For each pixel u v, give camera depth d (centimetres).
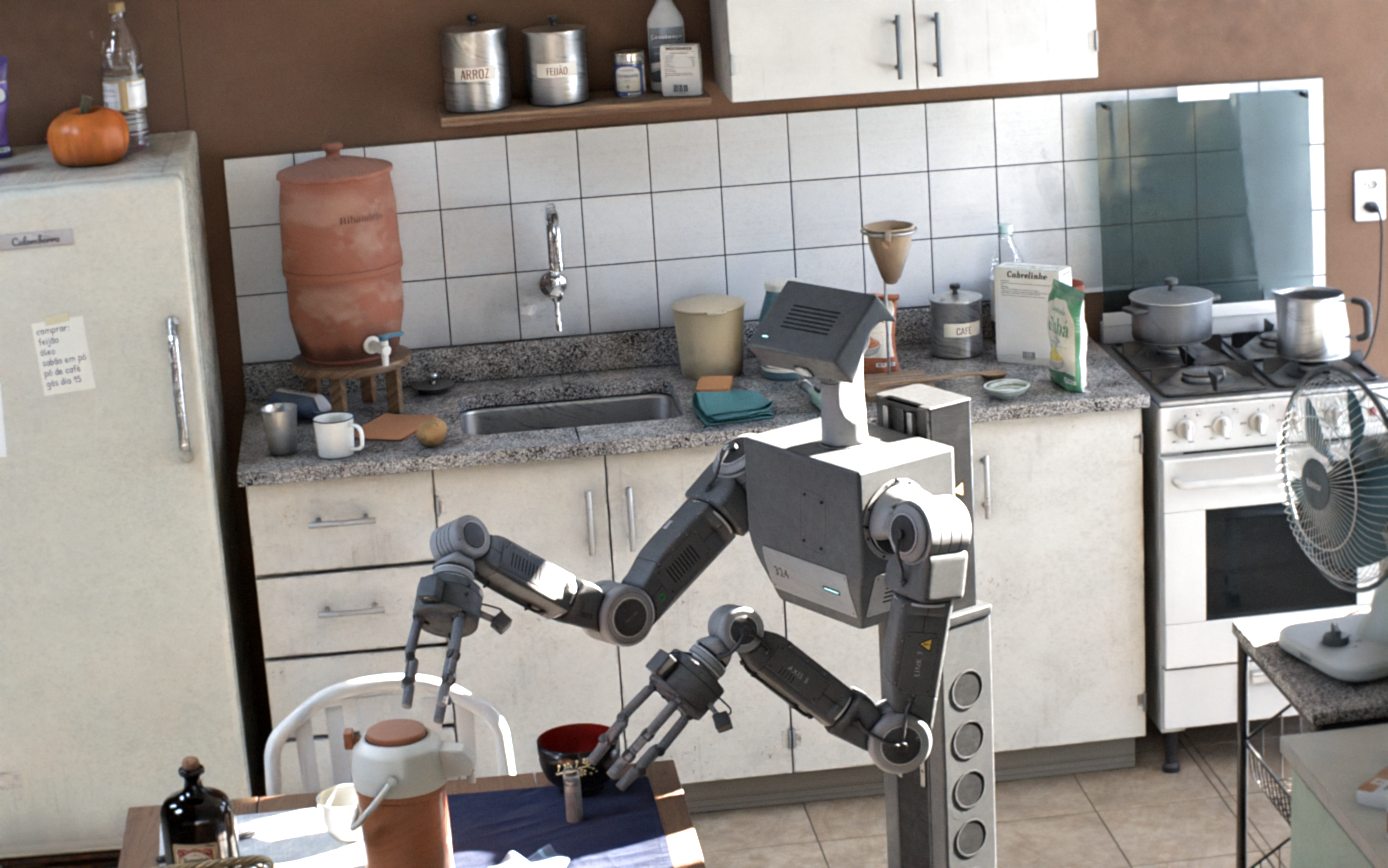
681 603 609.5
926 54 610.5
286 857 426.8
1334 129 656.4
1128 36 645.6
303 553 597.7
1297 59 651.1
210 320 620.1
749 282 650.3
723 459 473.3
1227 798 618.9
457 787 450.0
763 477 463.1
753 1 603.6
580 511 601.8
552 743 448.9
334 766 468.4
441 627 442.7
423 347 646.1
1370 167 659.7
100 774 598.8
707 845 613.7
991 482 609.9
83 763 597.8
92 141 582.1
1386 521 428.0
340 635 603.2
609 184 641.0
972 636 471.6
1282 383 615.8
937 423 460.5
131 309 574.0
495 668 608.8
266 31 624.6
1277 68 651.2
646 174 641.3
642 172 641.1
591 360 649.5
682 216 644.6
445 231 639.7
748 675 615.3
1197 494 610.2
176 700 596.4
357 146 633.0
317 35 626.1
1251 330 659.2
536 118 616.0
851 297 447.1
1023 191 651.5
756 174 644.0
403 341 645.2
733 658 613.9
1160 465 610.2
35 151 610.4
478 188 638.1
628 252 645.5
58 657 591.2
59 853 603.3
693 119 639.5
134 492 583.9
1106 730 627.8
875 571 448.5
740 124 640.6
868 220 649.4
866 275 652.7
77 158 583.2
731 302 635.2
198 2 621.3
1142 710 627.5
